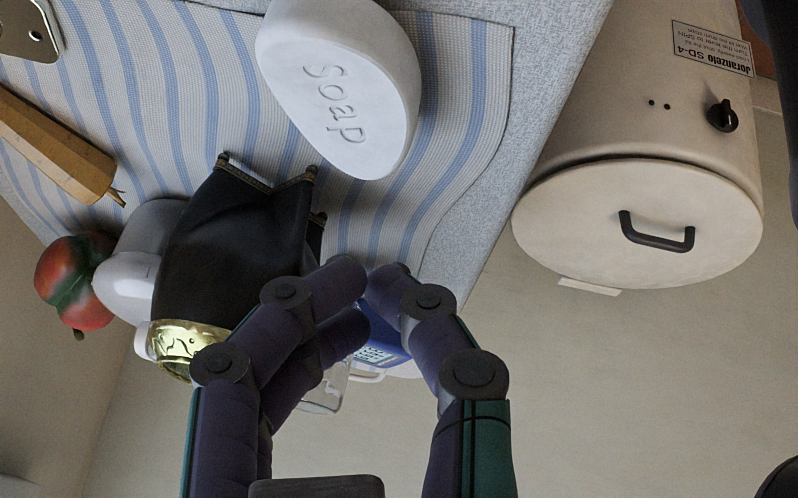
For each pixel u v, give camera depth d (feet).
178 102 1.002
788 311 3.505
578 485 2.980
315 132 0.849
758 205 2.436
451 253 1.291
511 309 3.370
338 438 2.996
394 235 1.267
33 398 2.198
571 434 3.094
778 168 3.982
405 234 1.253
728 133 2.363
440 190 1.085
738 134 2.402
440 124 0.928
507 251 3.521
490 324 3.323
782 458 3.098
